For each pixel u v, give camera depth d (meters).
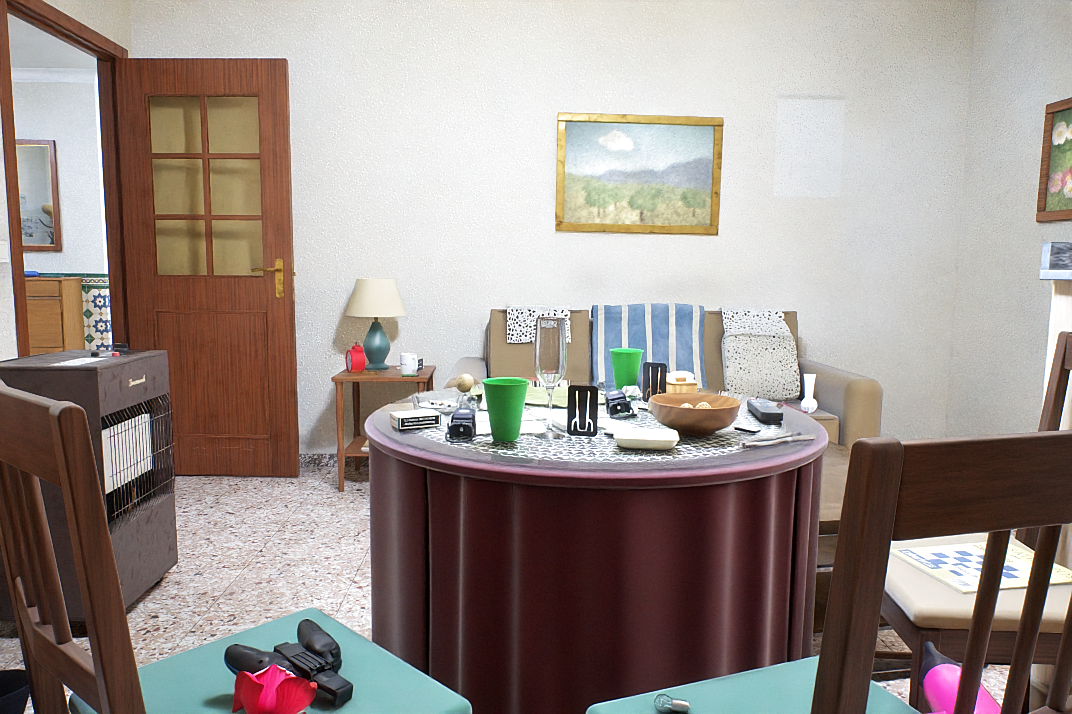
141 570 2.242
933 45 3.845
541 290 3.895
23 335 2.829
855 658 0.559
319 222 3.801
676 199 3.858
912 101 3.874
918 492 0.549
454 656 1.266
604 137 3.804
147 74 3.507
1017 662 0.630
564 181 3.811
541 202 3.843
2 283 2.727
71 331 5.762
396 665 1.089
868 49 3.832
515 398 1.284
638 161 3.826
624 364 1.812
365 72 3.726
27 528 0.782
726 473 1.152
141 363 2.239
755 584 1.237
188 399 3.685
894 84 3.859
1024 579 1.404
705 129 3.824
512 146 3.803
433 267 3.855
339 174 3.778
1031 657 0.625
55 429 0.637
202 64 3.496
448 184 3.810
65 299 5.681
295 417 3.683
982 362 3.773
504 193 3.828
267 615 2.243
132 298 3.633
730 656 1.240
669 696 1.016
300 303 3.843
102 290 5.922
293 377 3.660
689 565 1.177
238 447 3.708
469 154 3.797
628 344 3.568
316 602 2.335
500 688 1.228
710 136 3.829
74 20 3.150
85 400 2.005
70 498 0.641
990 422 3.708
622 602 1.149
